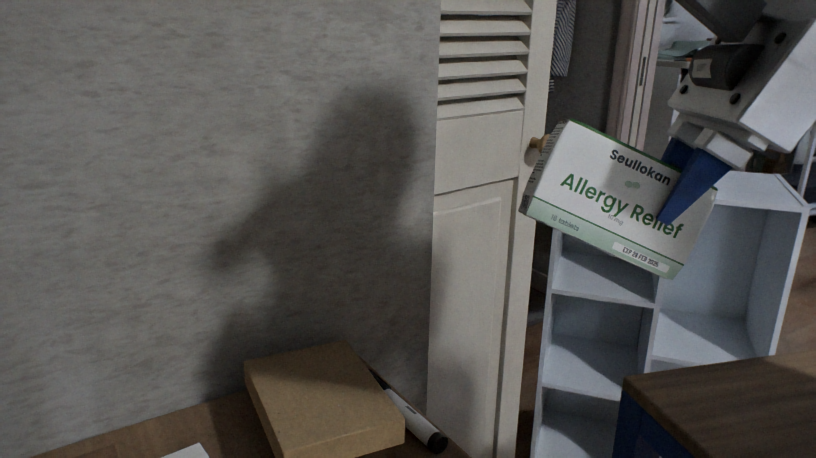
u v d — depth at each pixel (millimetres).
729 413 596
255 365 584
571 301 1798
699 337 1568
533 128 941
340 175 630
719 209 1596
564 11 2322
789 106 311
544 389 1748
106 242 525
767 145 319
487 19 848
